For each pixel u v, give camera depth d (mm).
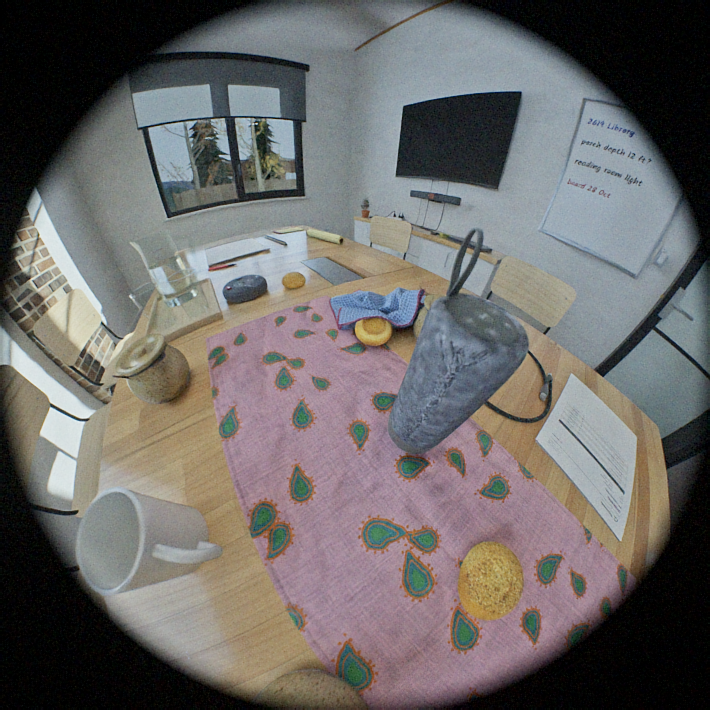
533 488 175
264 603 99
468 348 91
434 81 906
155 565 64
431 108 1050
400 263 724
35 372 328
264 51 765
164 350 211
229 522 147
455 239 1372
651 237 445
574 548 112
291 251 792
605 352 923
